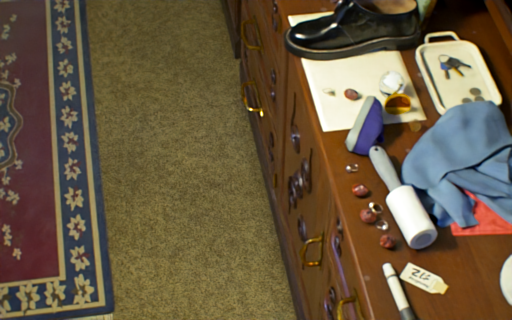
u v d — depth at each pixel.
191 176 2.922
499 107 1.973
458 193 1.796
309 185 2.183
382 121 1.897
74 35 3.320
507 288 1.679
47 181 2.895
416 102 1.991
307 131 2.151
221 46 3.297
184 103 3.120
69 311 2.599
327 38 2.042
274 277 2.689
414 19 2.043
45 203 2.840
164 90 3.158
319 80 2.028
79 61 3.235
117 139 3.016
